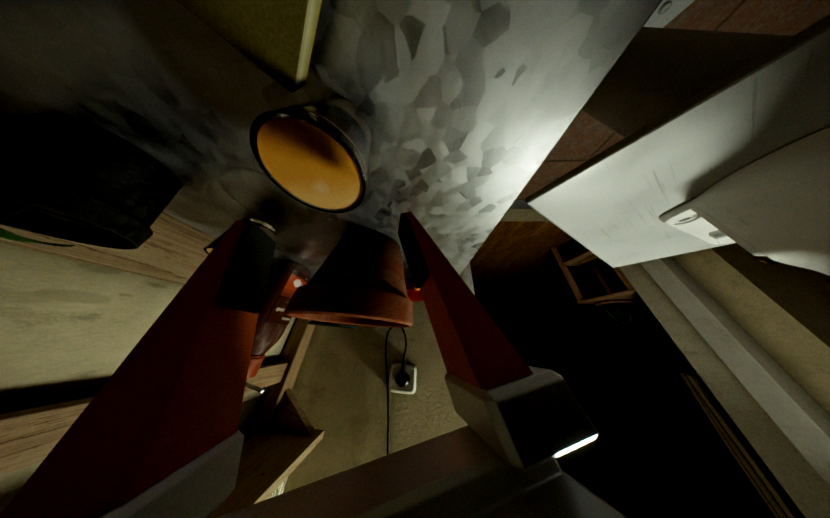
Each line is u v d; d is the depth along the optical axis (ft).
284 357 1.425
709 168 0.488
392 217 0.576
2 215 0.311
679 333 2.326
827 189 0.389
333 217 0.600
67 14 0.232
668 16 1.406
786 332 1.659
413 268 0.181
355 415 1.453
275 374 1.271
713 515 4.765
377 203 0.520
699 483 5.967
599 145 2.349
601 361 10.284
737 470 5.887
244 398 1.153
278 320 0.898
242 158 0.413
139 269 0.627
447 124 0.317
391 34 0.227
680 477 6.193
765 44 0.531
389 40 0.232
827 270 0.426
